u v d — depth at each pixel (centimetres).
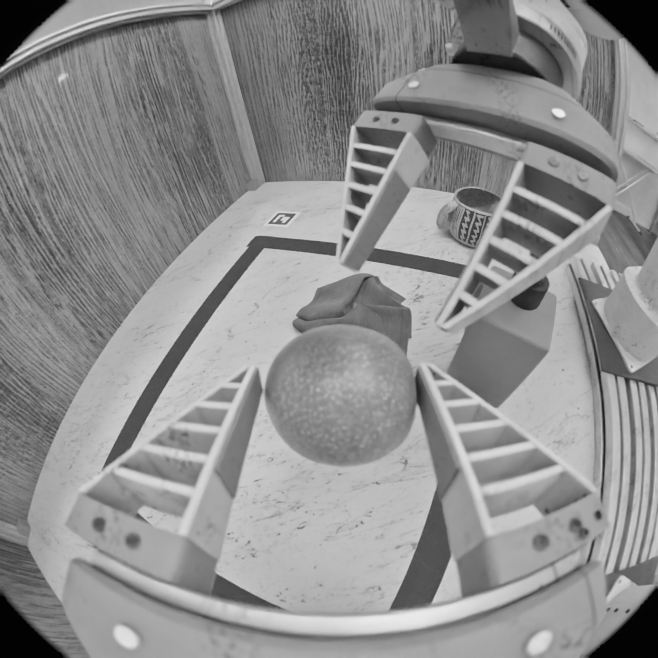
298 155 64.7
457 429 6.9
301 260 47.8
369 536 21.6
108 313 42.4
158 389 35.3
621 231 156.5
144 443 6.4
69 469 27.3
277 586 18.9
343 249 12.0
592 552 11.5
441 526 20.8
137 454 6.2
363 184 12.7
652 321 16.0
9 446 20.4
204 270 51.0
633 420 17.3
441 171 54.7
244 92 51.6
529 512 19.0
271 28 34.7
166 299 47.6
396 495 23.8
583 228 5.5
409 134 9.6
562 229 6.7
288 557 21.0
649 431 15.0
